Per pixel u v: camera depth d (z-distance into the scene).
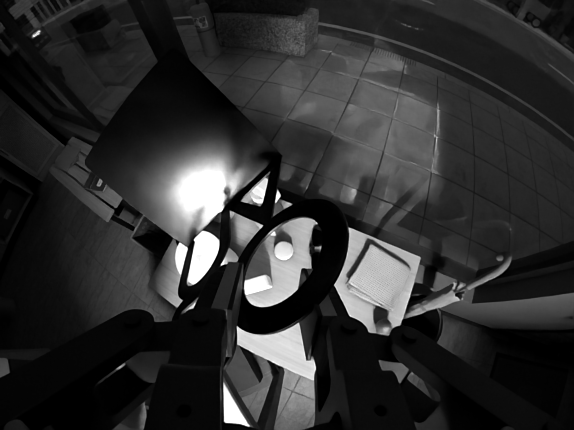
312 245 0.516
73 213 1.525
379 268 0.478
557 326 0.470
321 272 0.081
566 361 0.752
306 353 0.073
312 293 0.077
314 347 0.070
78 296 1.247
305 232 0.534
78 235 1.439
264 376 0.924
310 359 0.071
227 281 0.080
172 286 0.502
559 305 0.359
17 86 1.014
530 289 0.440
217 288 0.081
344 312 0.075
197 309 0.060
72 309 1.209
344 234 0.085
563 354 0.773
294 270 0.502
